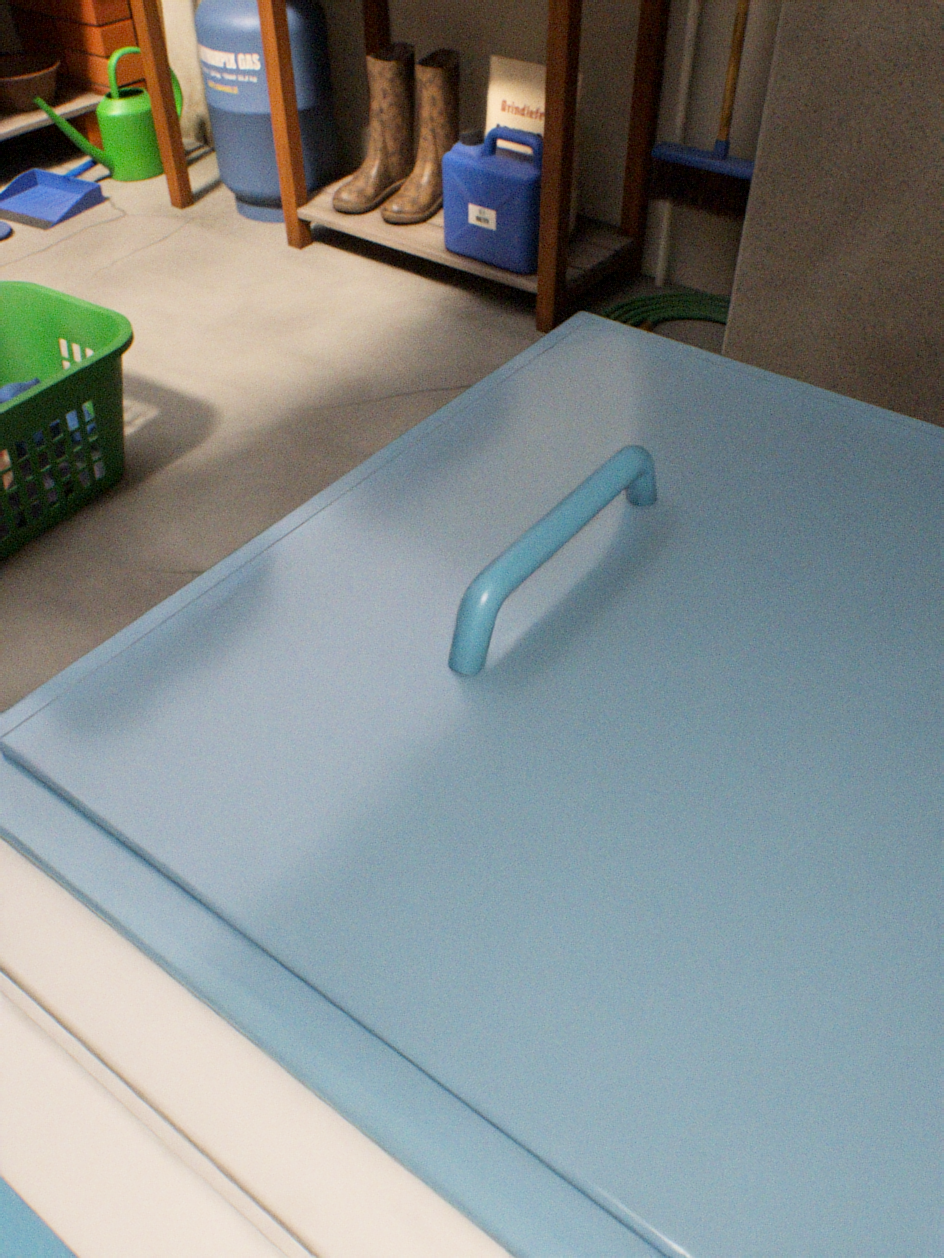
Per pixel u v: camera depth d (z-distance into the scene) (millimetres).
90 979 312
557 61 1904
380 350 2221
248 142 2551
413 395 2087
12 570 1698
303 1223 264
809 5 919
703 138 2215
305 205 2541
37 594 1655
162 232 2674
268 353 2214
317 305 2374
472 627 376
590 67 2279
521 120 2250
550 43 1893
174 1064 293
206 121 3090
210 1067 293
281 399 2079
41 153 3097
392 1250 259
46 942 321
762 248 1068
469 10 2378
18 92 2886
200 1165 274
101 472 1865
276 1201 267
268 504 1825
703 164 2133
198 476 1888
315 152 2610
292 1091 288
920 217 960
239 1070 292
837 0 903
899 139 935
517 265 2236
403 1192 269
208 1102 286
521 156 2186
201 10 2432
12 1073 276
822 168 989
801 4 922
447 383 2120
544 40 2308
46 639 1580
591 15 2214
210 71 2485
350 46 2630
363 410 2047
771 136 1001
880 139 944
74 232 2677
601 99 2304
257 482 1873
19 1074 276
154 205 2804
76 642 1575
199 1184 256
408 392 2096
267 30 2270
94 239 2645
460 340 2251
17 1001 307
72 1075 276
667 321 2309
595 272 2305
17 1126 266
